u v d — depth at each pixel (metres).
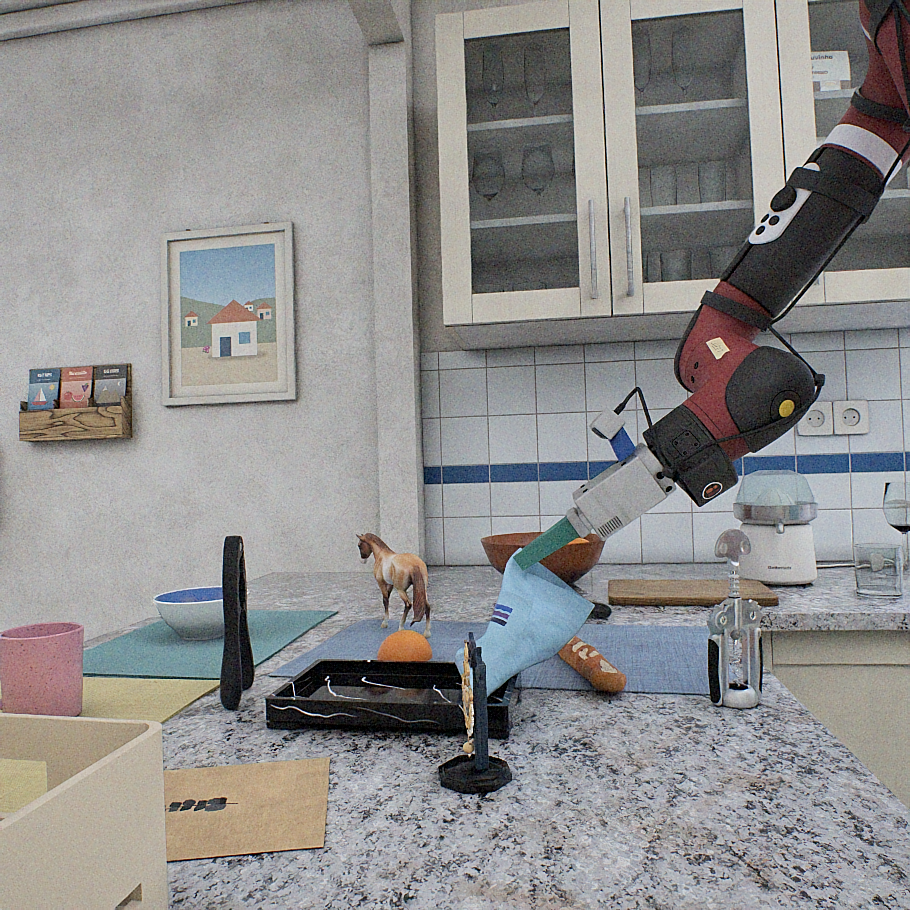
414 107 1.922
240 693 0.770
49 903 0.299
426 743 0.660
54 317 2.077
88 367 2.047
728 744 0.633
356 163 1.944
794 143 1.446
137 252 2.040
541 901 0.411
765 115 1.455
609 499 0.725
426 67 1.919
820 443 1.741
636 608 1.248
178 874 0.448
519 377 1.857
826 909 0.392
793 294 0.824
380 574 1.140
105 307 2.052
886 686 1.185
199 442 1.999
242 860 0.464
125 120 2.055
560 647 0.796
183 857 0.466
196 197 2.015
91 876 0.327
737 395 0.714
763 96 1.457
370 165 1.938
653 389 1.804
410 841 0.484
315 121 1.965
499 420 1.863
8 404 2.095
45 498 2.070
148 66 2.047
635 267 1.490
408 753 0.637
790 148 1.447
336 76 1.958
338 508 1.933
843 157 0.765
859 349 1.731
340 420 1.937
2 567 2.088
